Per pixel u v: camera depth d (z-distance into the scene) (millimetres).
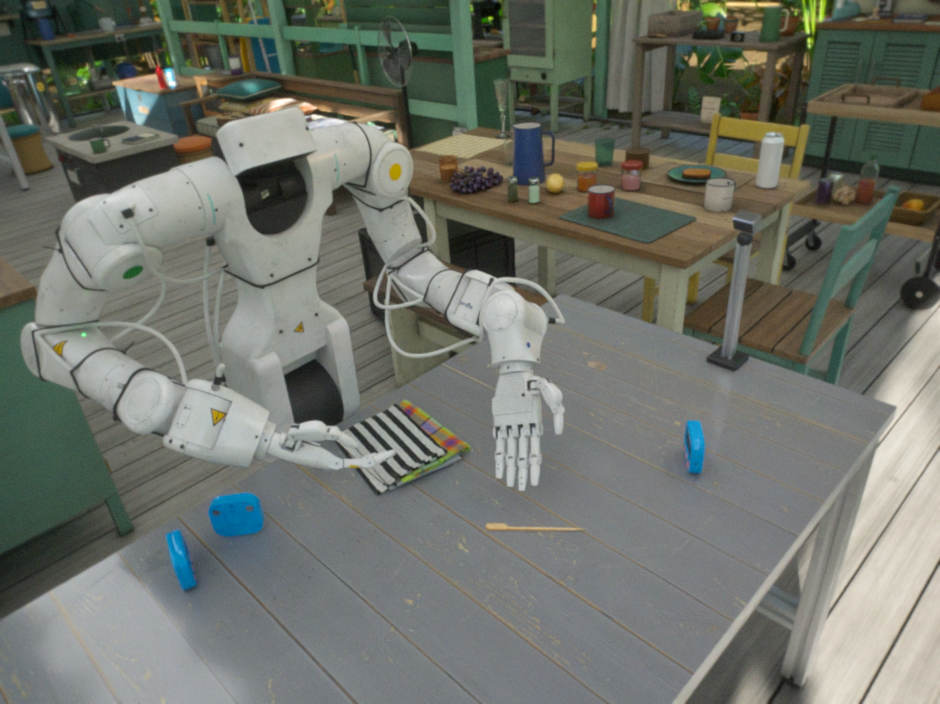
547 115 6598
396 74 4328
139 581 1020
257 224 1067
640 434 1222
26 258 4384
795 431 1198
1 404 1831
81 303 1026
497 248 3155
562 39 5694
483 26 6308
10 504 1930
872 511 2066
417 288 1323
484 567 994
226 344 1206
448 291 1210
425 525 1073
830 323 2123
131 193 936
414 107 4749
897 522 2022
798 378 1330
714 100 4996
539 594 947
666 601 922
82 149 4626
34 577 2089
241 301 1197
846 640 1714
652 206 2264
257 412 937
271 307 1146
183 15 8306
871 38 4172
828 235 3777
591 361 1435
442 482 1154
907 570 1877
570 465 1167
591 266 3664
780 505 1054
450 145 3106
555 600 937
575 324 1572
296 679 865
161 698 856
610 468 1153
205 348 3217
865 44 4207
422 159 2949
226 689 860
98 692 870
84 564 2119
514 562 998
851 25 4205
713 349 1440
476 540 1039
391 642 900
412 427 1261
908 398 2514
